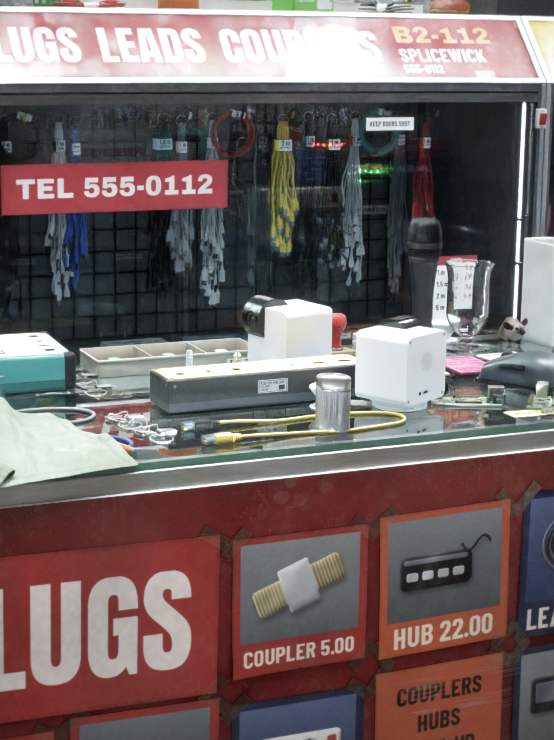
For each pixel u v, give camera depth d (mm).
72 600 1527
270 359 1892
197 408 1734
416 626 1692
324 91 3163
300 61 3166
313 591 1632
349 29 3254
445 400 1789
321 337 1895
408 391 1728
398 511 1655
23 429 1614
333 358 1837
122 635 1556
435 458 1665
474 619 1721
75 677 1545
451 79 3273
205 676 1603
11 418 1629
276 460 1591
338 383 1645
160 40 3076
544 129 3385
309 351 1887
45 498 1501
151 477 1540
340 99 3180
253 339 1916
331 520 1625
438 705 1725
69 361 1815
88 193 3033
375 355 1743
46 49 2975
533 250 2136
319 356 1847
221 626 1599
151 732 1591
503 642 1744
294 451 1599
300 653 1641
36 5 3552
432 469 1661
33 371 1803
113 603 1545
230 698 1621
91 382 1866
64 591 1522
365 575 1653
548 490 1725
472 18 3386
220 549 1581
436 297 3367
